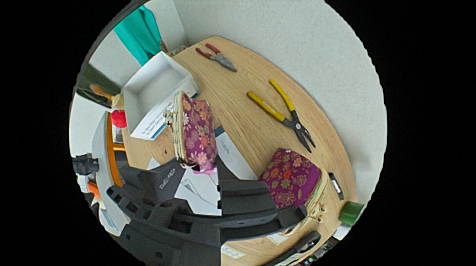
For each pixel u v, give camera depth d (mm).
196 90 163
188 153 76
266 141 150
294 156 93
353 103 78
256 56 208
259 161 143
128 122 117
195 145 87
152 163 151
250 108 168
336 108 126
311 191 51
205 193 132
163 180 64
